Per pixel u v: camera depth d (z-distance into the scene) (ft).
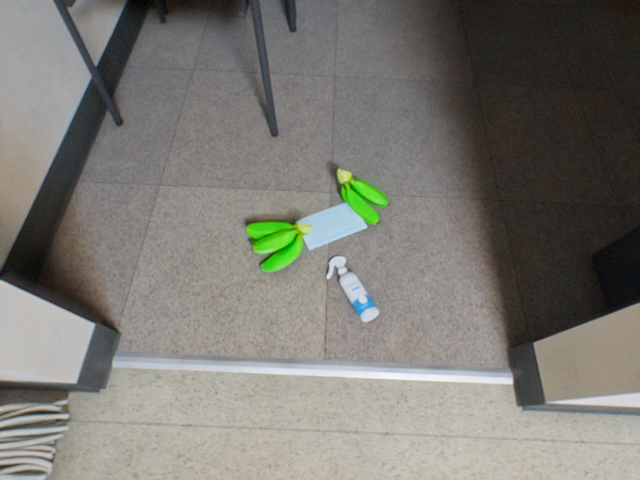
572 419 2.760
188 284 3.157
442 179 3.718
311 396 2.786
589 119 4.142
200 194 3.567
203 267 3.230
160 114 4.016
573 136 4.022
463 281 3.231
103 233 3.355
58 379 2.314
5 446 2.138
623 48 4.717
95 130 3.861
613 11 5.070
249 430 2.675
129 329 2.976
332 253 3.320
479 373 2.881
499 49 4.646
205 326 3.001
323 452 2.624
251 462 2.587
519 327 3.061
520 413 2.769
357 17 4.865
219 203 3.527
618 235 3.479
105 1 3.960
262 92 4.203
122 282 3.151
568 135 4.026
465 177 3.736
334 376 2.854
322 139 3.913
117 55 4.208
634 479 2.598
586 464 2.632
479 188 3.680
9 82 2.820
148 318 3.019
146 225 3.402
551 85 4.375
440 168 3.779
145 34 4.607
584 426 2.741
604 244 3.431
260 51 3.023
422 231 3.444
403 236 3.416
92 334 2.631
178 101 4.109
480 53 4.602
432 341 2.992
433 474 2.581
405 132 3.986
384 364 2.900
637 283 2.791
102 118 3.954
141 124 3.946
